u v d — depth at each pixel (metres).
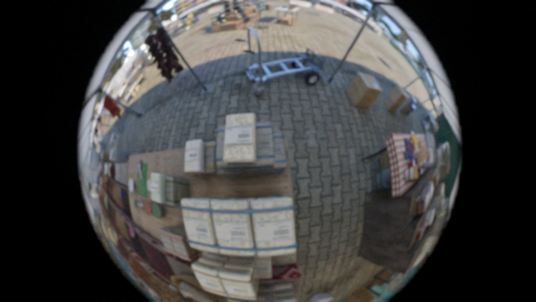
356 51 2.502
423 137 0.841
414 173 0.536
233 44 2.361
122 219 0.416
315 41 2.440
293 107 1.748
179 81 2.044
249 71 1.619
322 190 1.435
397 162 0.772
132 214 0.594
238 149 0.412
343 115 1.721
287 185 0.743
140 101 2.029
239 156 0.405
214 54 2.255
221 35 2.673
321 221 1.321
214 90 1.878
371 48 2.983
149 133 1.702
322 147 1.582
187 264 0.418
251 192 0.733
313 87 1.865
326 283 0.942
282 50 2.204
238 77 1.944
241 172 0.556
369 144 1.588
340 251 1.154
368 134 1.635
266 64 1.658
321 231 1.281
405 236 0.339
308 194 1.424
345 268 1.017
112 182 0.701
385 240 0.659
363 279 0.761
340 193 1.411
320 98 1.802
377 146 1.581
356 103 1.686
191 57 2.334
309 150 1.572
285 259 0.599
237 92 1.841
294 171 1.504
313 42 2.407
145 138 1.671
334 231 1.266
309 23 3.100
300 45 2.306
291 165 1.525
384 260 0.448
